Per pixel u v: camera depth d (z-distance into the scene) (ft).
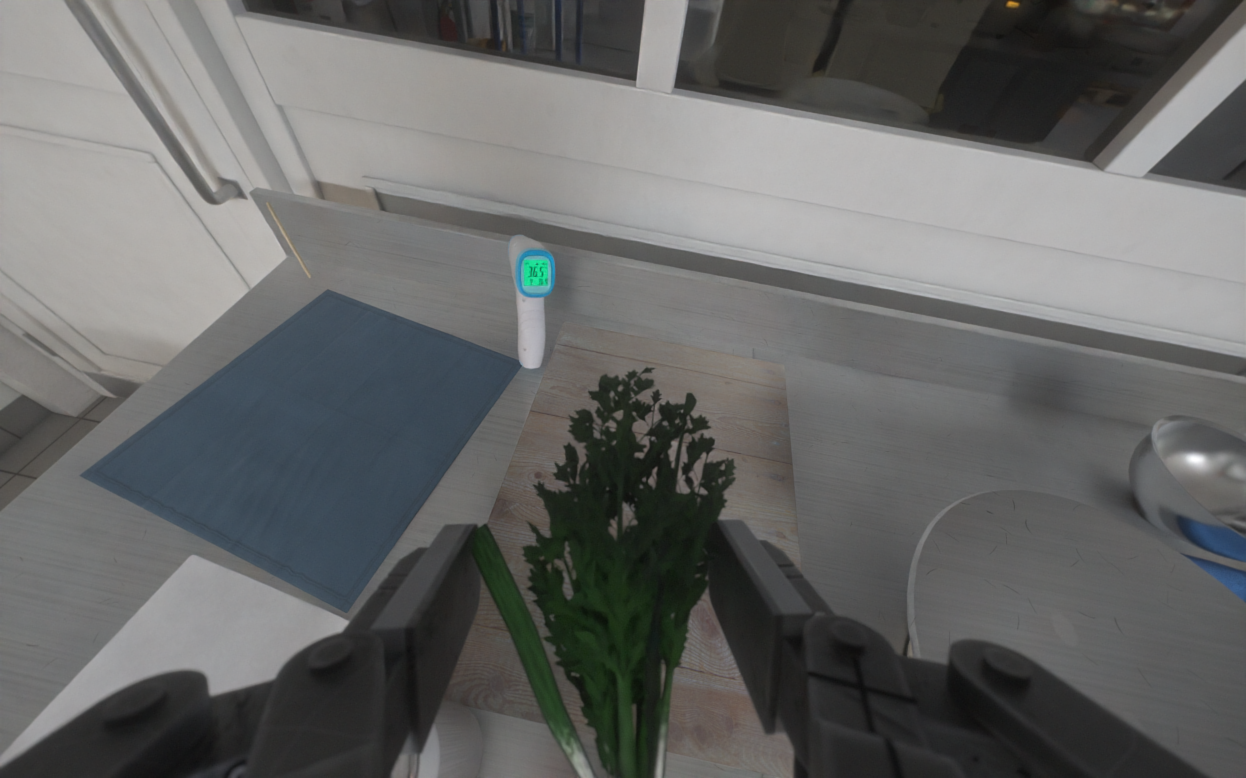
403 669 0.214
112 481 1.374
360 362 1.758
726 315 1.915
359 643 0.199
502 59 1.767
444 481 1.486
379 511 1.400
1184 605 1.069
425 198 2.312
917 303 2.282
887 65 1.606
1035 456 1.809
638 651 0.269
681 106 1.739
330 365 1.734
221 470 1.431
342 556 1.307
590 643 0.273
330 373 1.710
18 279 3.388
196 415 1.543
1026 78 7.597
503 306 2.045
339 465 1.481
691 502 0.334
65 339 4.013
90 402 4.671
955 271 2.110
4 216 2.851
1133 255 1.875
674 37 1.571
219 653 1.134
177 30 1.738
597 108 1.798
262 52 1.858
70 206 2.674
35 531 1.268
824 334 1.902
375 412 1.621
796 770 0.208
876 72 1.628
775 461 1.656
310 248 2.042
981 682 0.183
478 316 1.988
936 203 1.852
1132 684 0.947
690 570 0.301
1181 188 1.658
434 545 0.292
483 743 1.078
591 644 0.271
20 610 1.150
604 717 0.263
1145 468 1.573
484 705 1.116
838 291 2.309
